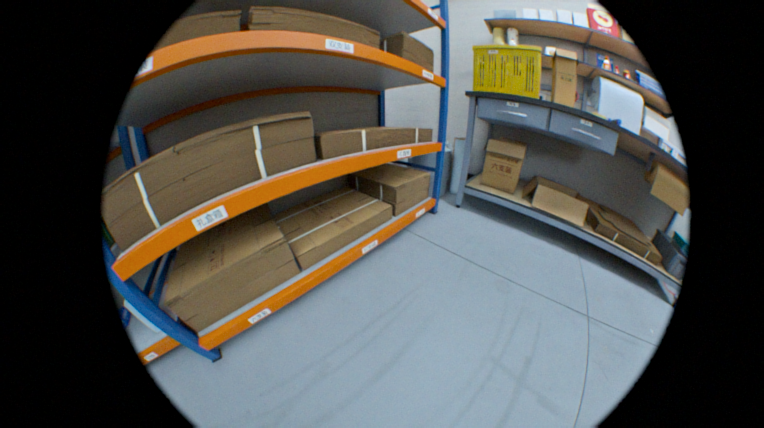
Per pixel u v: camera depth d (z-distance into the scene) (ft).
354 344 1.416
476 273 2.257
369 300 1.928
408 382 1.071
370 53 1.194
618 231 1.466
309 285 1.738
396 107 3.956
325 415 0.703
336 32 1.029
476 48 1.999
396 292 2.042
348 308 1.809
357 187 3.373
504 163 3.160
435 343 1.428
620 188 2.051
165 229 0.460
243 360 0.930
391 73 1.962
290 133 1.209
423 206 3.279
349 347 1.380
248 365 0.906
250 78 1.082
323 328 1.539
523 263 2.320
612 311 0.968
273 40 0.579
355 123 3.293
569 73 1.240
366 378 1.099
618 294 1.127
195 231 0.671
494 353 1.217
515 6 1.640
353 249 2.211
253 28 0.499
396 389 1.010
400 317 1.728
